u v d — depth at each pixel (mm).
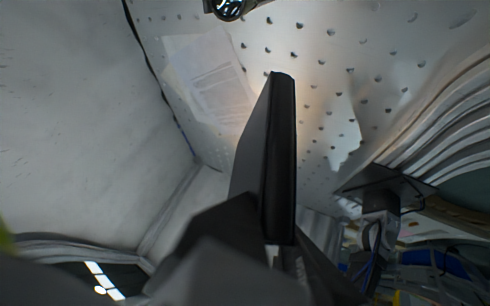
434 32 140
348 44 210
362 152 359
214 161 826
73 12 219
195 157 860
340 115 314
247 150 125
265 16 230
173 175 779
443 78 164
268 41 262
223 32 279
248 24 251
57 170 280
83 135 331
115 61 345
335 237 650
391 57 190
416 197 306
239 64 322
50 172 265
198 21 278
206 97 452
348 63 231
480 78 130
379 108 261
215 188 847
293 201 74
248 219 56
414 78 191
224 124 520
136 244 639
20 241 246
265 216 65
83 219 374
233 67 335
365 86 245
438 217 1048
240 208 61
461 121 172
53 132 259
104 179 421
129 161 500
